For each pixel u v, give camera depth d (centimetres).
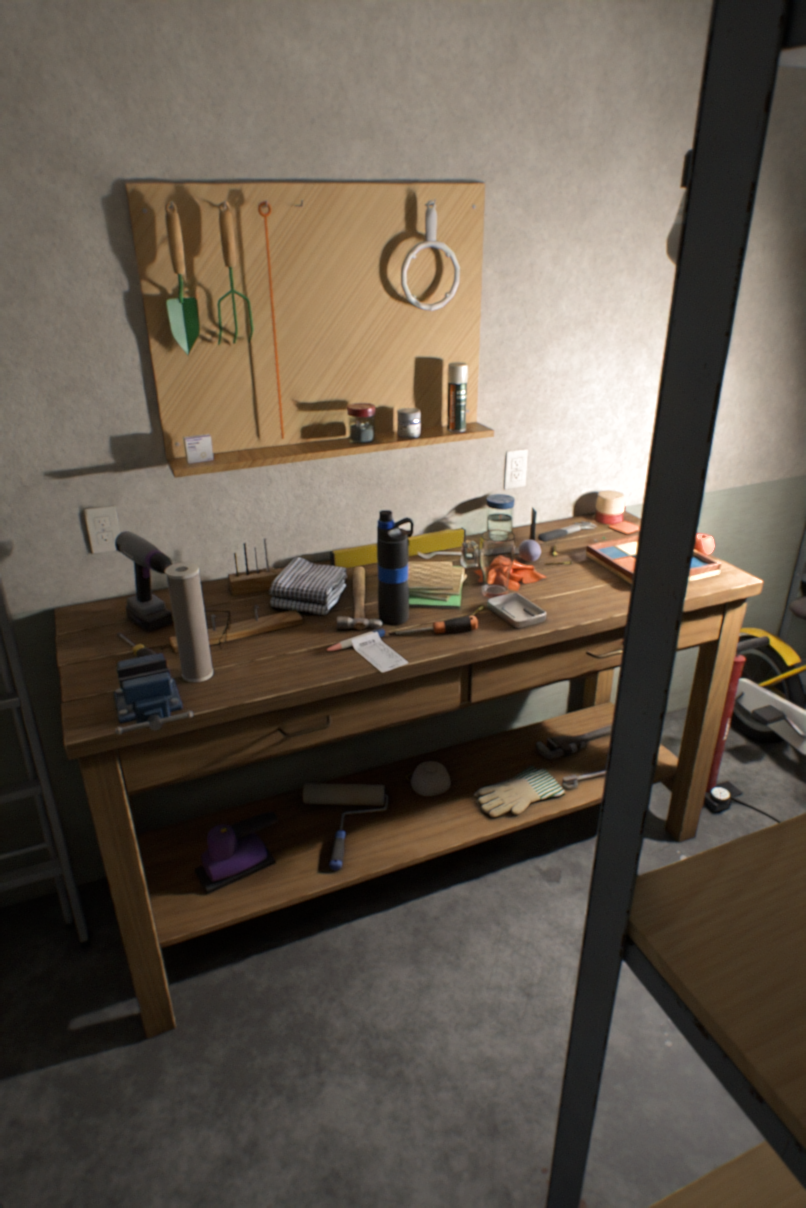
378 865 210.0
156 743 157.3
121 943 214.8
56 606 195.6
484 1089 179.2
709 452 32.2
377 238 188.0
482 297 206.2
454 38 177.6
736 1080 38.8
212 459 188.9
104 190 163.3
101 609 193.9
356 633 182.6
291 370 193.0
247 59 163.7
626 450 246.4
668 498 34.8
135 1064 184.8
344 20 167.7
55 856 208.1
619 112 200.0
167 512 196.9
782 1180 73.3
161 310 175.9
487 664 183.6
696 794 238.9
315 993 201.0
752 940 44.0
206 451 187.4
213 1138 170.2
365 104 176.0
